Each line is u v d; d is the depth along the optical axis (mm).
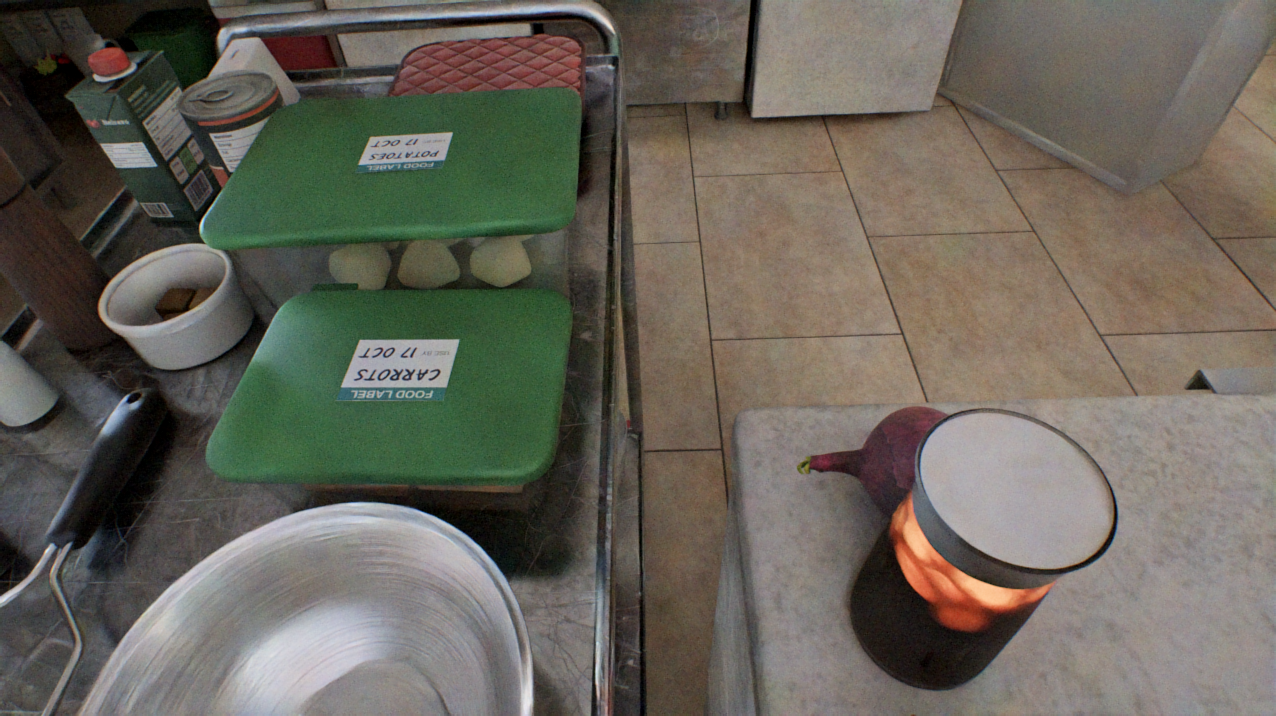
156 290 512
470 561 303
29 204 437
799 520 438
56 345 509
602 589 361
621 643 1024
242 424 367
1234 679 362
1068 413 483
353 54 2131
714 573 1297
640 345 1699
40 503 415
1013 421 302
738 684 516
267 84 546
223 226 430
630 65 2147
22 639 358
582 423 437
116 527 402
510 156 468
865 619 365
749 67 2273
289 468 347
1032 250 1865
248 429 365
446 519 395
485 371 384
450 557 313
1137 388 1536
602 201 595
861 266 1855
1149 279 1769
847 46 2109
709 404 1567
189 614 299
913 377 1590
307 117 520
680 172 2196
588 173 625
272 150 490
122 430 419
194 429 448
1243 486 438
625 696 974
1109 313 1695
